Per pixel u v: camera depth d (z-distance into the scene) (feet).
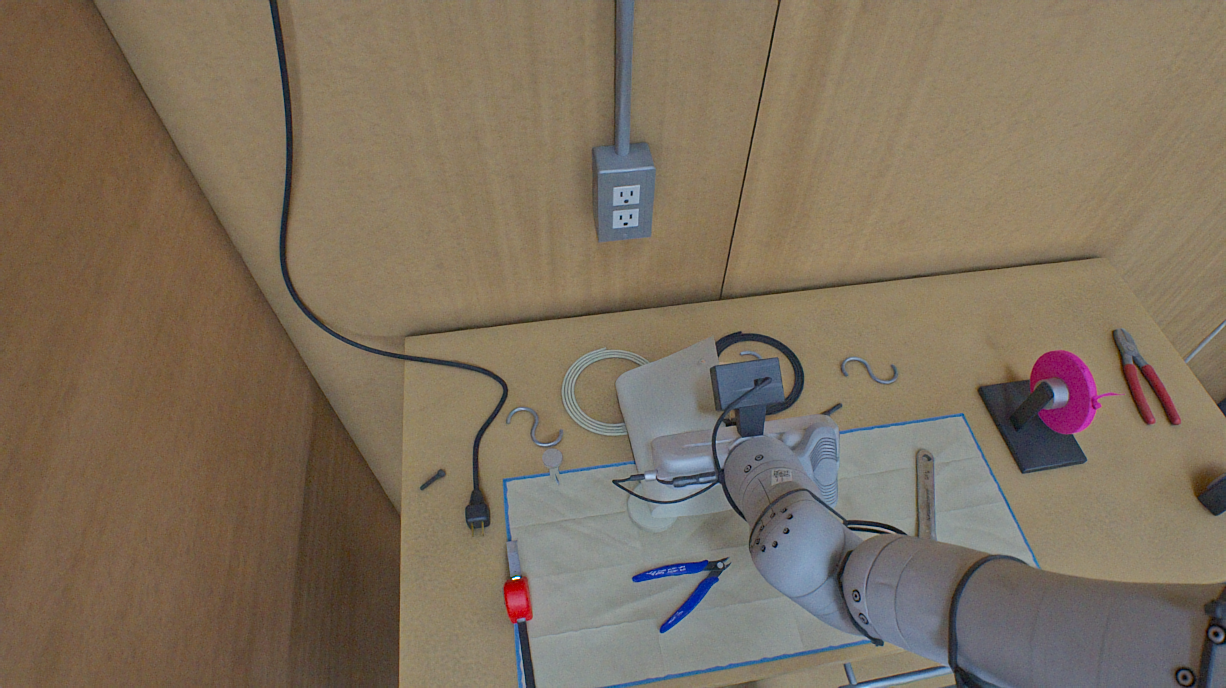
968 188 3.279
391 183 2.710
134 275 2.062
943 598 1.207
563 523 2.850
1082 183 3.378
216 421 2.487
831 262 3.568
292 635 2.906
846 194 3.182
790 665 2.540
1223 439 3.146
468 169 2.720
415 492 2.919
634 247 3.239
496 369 3.302
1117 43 2.711
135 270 2.070
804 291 3.635
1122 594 0.909
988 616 1.100
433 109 2.478
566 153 2.738
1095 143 3.162
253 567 2.631
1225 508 2.842
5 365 1.493
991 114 2.922
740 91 2.634
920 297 3.629
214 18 2.077
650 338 3.431
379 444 4.281
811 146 2.914
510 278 3.269
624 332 3.450
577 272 3.313
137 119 2.160
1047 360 2.971
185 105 2.289
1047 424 3.018
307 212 2.752
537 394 3.223
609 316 3.508
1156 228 3.787
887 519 2.883
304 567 3.150
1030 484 2.995
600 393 3.234
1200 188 3.557
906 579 1.305
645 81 2.532
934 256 3.667
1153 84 2.917
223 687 2.272
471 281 3.241
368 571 4.149
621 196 2.735
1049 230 3.645
